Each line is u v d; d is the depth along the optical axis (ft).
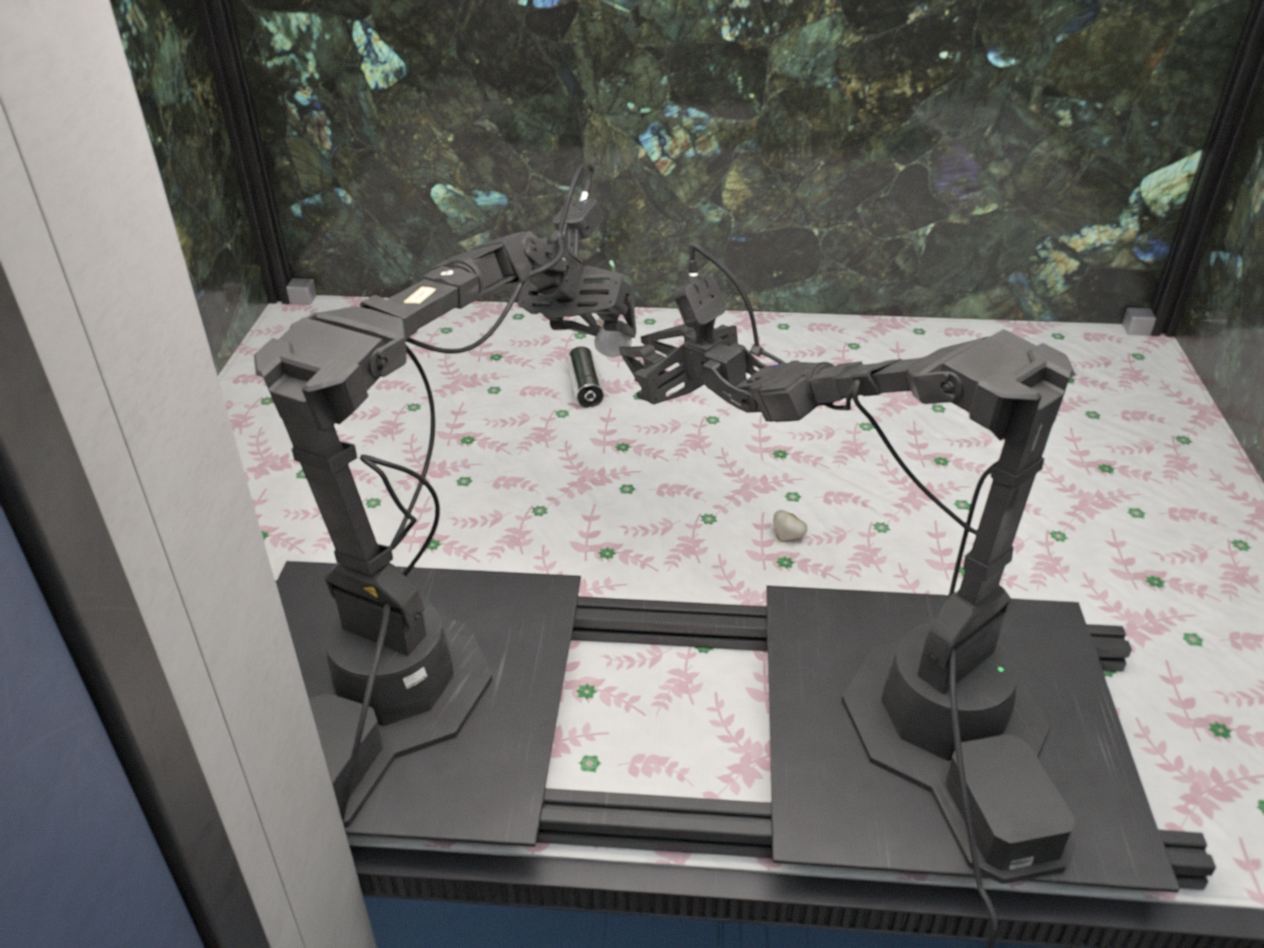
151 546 2.131
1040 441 3.126
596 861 3.635
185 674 2.295
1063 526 4.967
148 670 2.083
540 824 3.608
